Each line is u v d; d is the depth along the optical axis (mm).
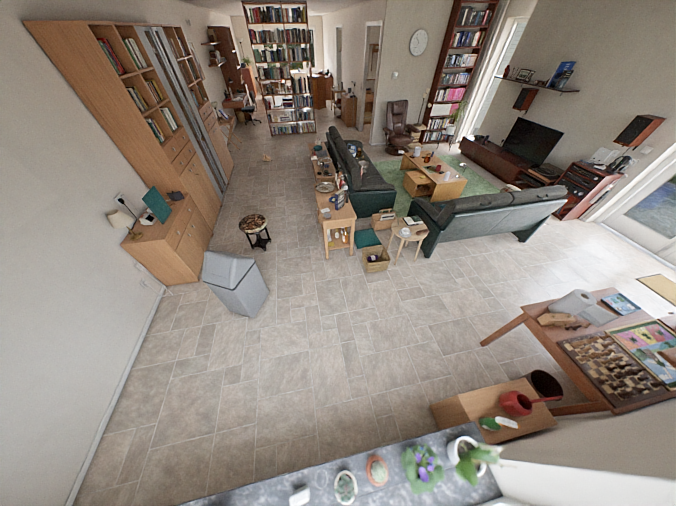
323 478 992
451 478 988
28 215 1436
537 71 3764
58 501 1369
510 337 2169
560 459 753
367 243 3007
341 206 2566
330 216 2415
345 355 2064
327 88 9171
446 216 2433
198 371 1978
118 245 2078
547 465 730
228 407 1787
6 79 1430
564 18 3307
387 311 2380
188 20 4443
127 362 1986
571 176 3230
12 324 1285
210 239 3225
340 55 8031
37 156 1536
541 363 2000
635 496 517
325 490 966
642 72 2665
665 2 2437
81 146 1865
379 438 1644
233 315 2363
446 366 1989
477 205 2312
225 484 1484
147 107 2282
